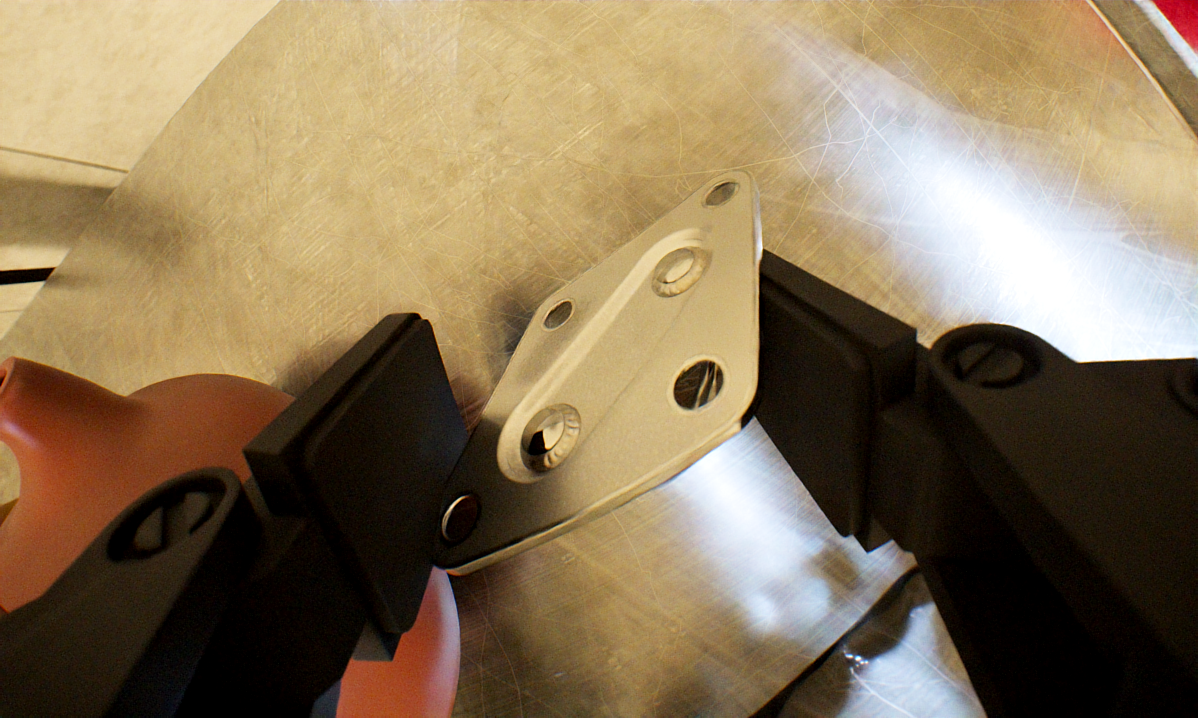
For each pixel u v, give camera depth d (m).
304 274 0.086
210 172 0.098
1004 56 0.088
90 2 0.091
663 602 0.054
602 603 0.055
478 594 0.056
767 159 0.087
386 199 0.091
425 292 0.083
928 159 0.082
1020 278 0.069
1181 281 0.058
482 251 0.085
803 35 0.095
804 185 0.084
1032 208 0.074
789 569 0.054
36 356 0.077
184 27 0.135
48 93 0.092
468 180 0.091
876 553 0.052
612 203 0.087
